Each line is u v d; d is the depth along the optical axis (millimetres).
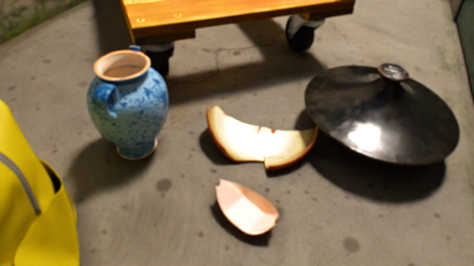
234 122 835
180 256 599
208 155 791
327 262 597
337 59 1159
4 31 1170
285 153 790
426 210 686
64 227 522
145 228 640
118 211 667
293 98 977
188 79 1037
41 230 473
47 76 1026
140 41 811
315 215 674
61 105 920
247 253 608
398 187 734
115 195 697
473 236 638
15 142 441
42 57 1112
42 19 1308
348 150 750
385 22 1412
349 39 1279
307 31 1109
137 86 660
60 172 738
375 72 915
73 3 1428
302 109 938
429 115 760
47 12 1321
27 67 1062
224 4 914
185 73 1063
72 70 1056
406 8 1543
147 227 642
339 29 1345
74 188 706
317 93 836
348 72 911
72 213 549
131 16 835
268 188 723
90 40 1212
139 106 652
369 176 757
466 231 646
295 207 688
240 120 893
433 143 707
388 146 696
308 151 812
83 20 1339
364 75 879
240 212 672
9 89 968
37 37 1219
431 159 677
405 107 745
